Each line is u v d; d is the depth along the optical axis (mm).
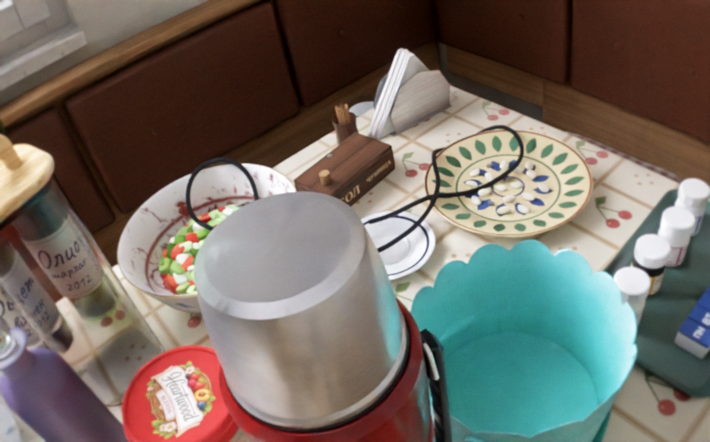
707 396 467
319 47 1307
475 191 738
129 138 1103
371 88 1522
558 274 511
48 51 955
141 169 1150
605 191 714
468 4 1349
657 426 471
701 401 478
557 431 377
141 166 1148
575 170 727
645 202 686
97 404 491
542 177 743
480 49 1406
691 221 560
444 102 909
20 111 927
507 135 804
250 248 232
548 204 703
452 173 774
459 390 539
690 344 508
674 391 493
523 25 1252
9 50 976
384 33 1414
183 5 1128
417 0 1434
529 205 707
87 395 477
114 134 1078
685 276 586
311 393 228
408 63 839
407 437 274
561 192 713
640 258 548
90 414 474
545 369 540
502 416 510
